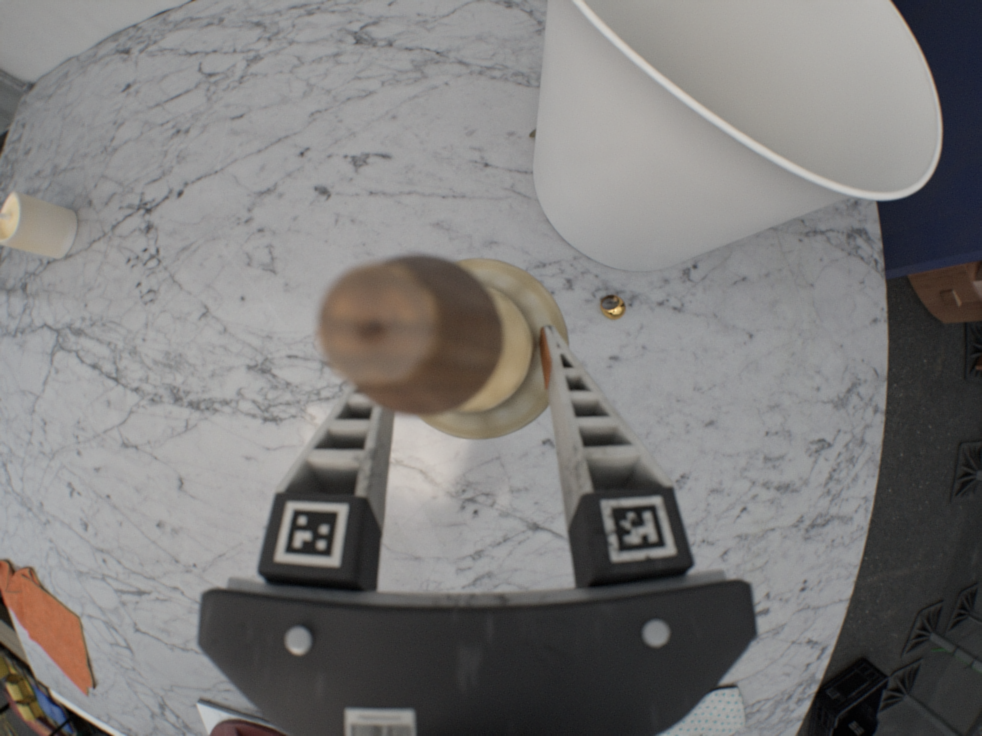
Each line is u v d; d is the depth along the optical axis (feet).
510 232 1.399
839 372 1.422
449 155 1.388
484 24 1.367
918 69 0.439
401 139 1.384
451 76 1.376
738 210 0.667
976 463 4.082
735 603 0.268
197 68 1.359
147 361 1.403
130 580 1.435
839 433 1.430
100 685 1.462
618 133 0.640
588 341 1.412
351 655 0.242
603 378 1.416
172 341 1.402
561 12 0.520
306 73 1.369
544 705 0.224
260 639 0.241
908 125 0.498
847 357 1.420
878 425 1.431
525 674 0.239
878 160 0.573
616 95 0.554
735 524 1.438
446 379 0.172
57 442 1.412
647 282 1.407
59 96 1.341
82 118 1.354
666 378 1.418
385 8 1.360
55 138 1.354
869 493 1.442
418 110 1.380
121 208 1.379
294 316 1.403
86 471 1.417
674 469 1.429
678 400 1.421
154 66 1.352
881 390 1.426
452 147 1.387
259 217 1.389
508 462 1.424
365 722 0.210
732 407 1.423
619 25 0.956
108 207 1.378
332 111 1.377
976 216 1.461
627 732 0.209
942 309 3.931
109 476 1.418
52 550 1.431
